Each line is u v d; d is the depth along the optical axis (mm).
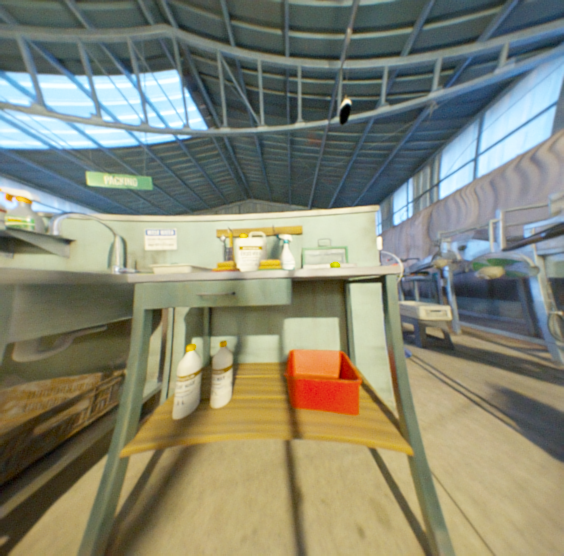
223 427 554
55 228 800
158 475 700
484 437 852
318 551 522
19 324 552
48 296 585
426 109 3484
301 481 630
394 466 687
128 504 651
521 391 1205
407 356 1489
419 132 3931
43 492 757
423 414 915
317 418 567
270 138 4430
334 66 2962
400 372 509
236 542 540
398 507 598
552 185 2630
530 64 2802
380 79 3211
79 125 4289
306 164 5056
